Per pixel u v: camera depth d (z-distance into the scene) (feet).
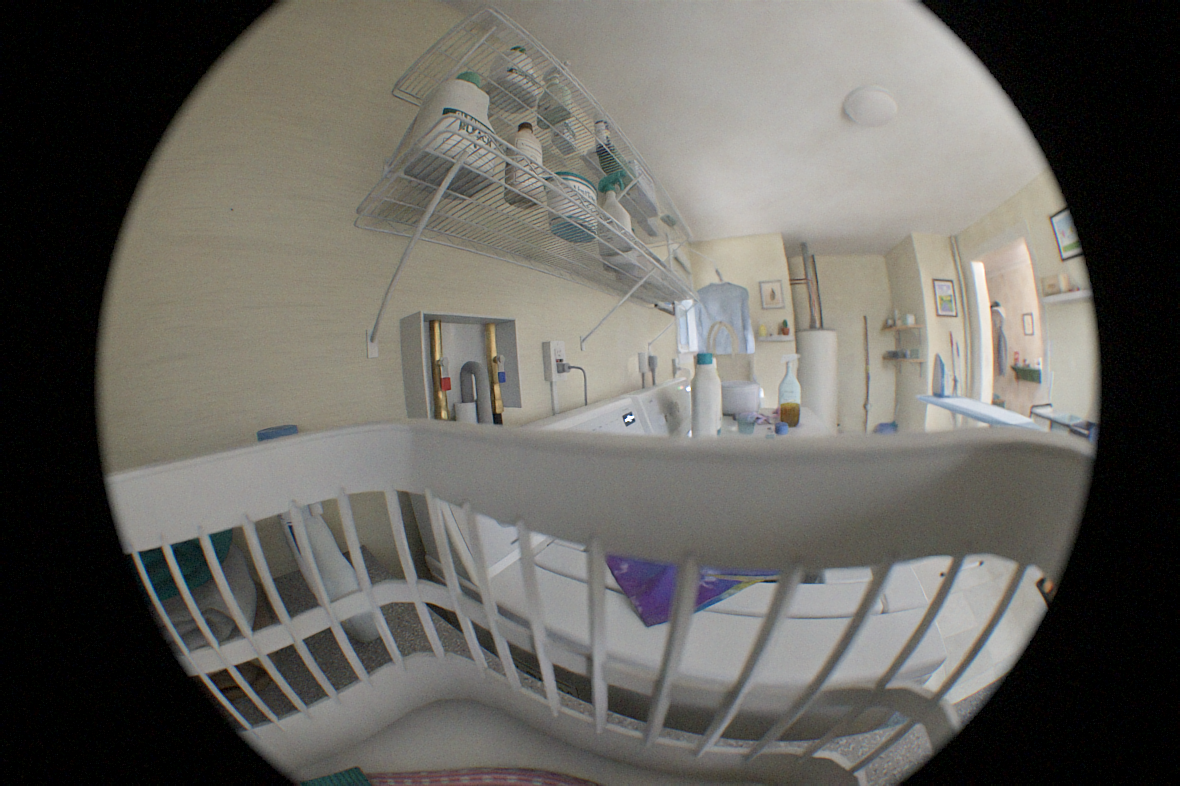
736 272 9.102
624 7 1.485
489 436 0.473
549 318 2.926
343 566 0.656
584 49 2.204
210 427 0.569
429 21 1.029
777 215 7.002
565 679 0.885
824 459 0.263
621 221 2.531
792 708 0.213
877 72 1.220
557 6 1.437
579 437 0.425
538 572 1.205
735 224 7.982
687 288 4.012
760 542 0.286
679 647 0.314
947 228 4.326
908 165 2.877
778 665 0.543
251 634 0.165
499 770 0.262
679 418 4.002
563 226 2.029
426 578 1.592
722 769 0.221
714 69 2.415
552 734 0.406
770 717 0.476
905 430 7.697
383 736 0.258
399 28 0.849
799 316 10.657
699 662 0.646
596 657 0.364
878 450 0.232
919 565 2.707
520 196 1.520
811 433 2.865
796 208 6.372
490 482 0.470
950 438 0.189
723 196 6.328
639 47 2.166
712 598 0.918
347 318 1.283
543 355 2.824
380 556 1.342
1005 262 3.631
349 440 0.545
